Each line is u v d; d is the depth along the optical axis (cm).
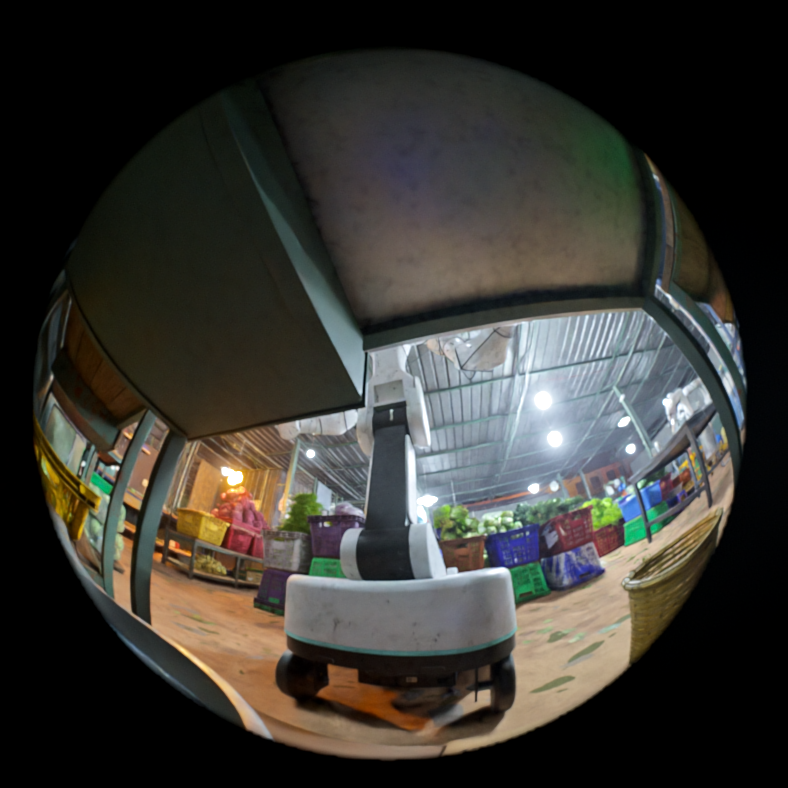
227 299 20.0
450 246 29.8
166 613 40.9
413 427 73.9
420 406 75.0
